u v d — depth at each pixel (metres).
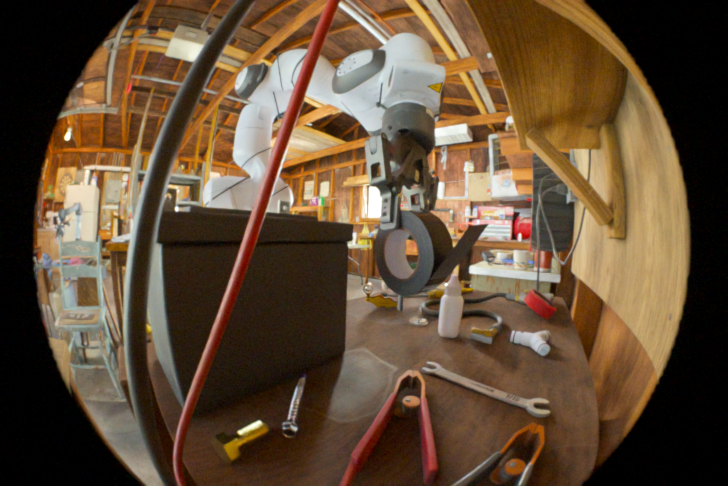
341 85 0.349
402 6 1.463
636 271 0.153
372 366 0.249
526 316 0.398
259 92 0.559
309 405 0.177
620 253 0.210
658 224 0.103
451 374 0.223
